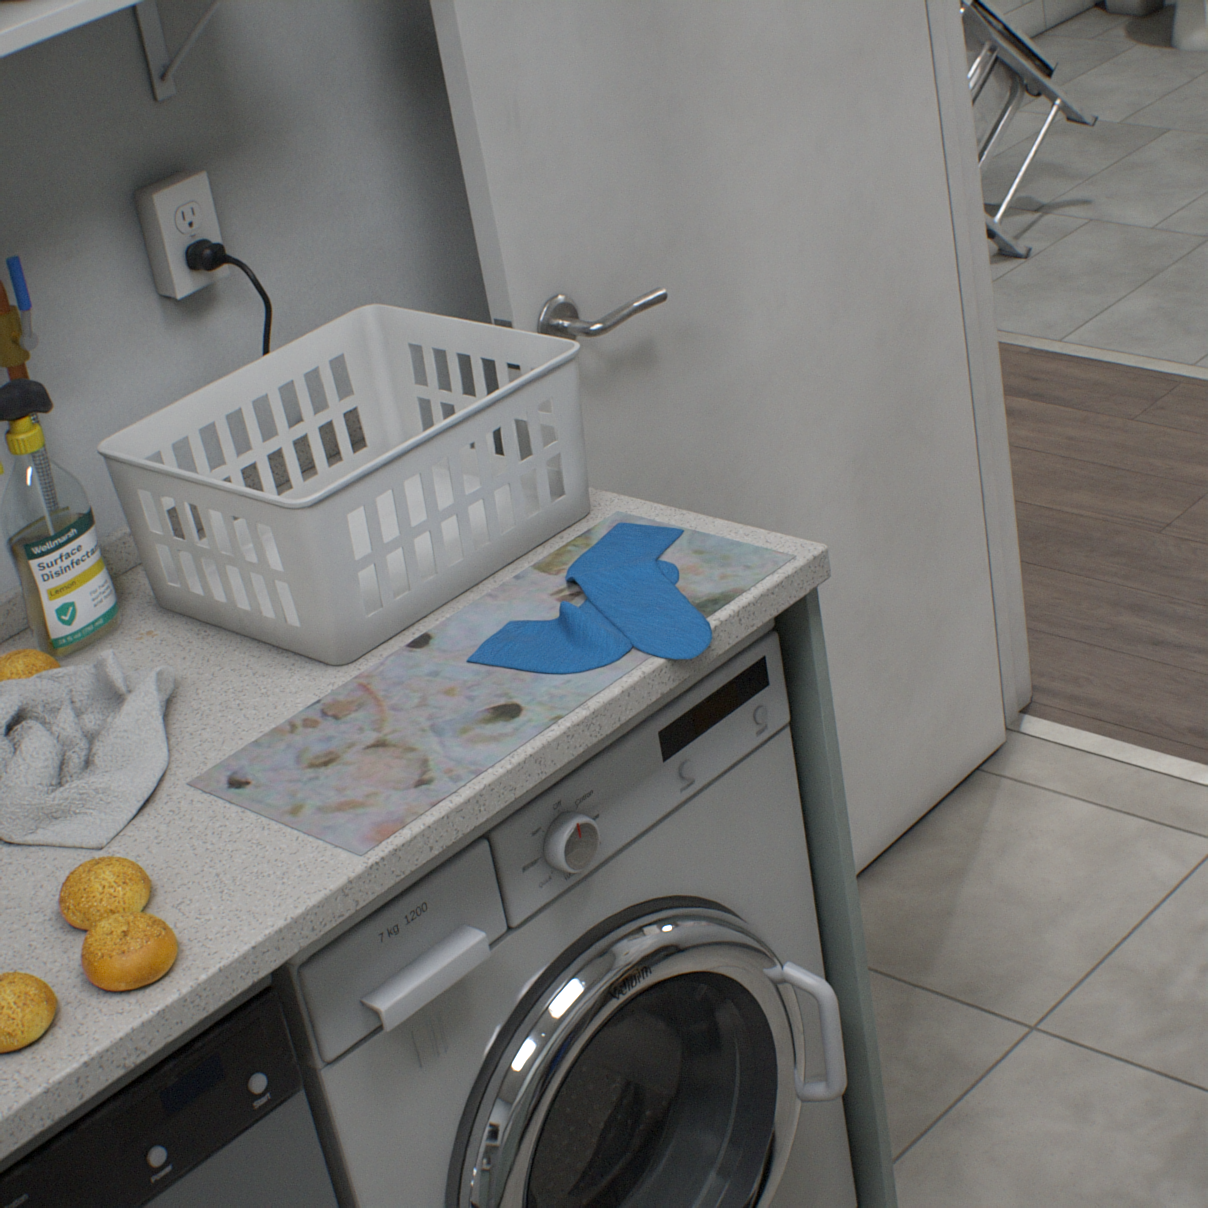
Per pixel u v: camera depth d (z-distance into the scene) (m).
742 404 2.981
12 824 2.015
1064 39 6.713
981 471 3.472
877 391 3.190
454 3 2.491
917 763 3.440
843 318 3.103
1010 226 5.488
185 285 2.515
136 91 2.460
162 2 2.458
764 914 2.395
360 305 2.745
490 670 2.151
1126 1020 3.026
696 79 2.799
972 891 3.322
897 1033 3.083
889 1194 2.625
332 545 2.146
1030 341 4.898
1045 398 4.659
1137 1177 2.774
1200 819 3.377
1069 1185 2.783
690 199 2.833
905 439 3.260
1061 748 3.594
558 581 2.277
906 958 3.216
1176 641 3.804
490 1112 2.125
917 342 3.238
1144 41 6.595
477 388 2.443
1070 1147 2.840
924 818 3.494
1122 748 3.561
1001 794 3.515
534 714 2.072
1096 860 3.335
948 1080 2.986
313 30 2.610
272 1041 1.943
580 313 2.730
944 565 3.392
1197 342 4.779
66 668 2.203
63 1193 1.815
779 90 2.917
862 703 3.305
